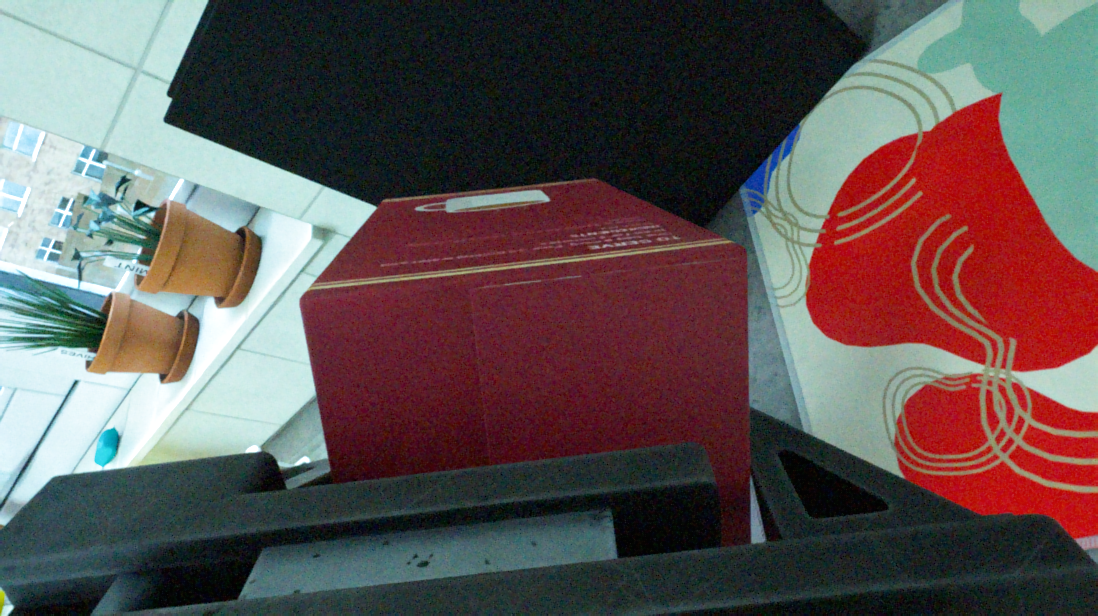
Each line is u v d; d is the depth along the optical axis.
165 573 0.088
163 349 0.792
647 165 0.419
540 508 0.080
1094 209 0.306
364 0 0.309
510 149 0.382
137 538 0.083
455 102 0.354
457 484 0.084
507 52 0.345
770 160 0.444
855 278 0.380
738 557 0.068
